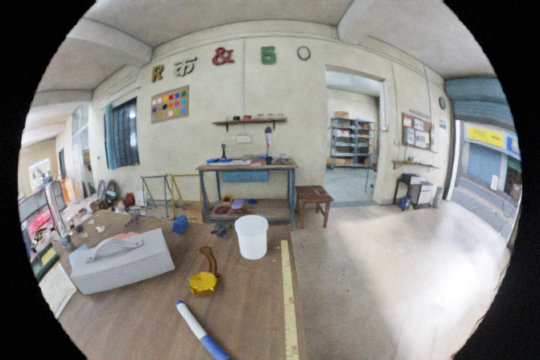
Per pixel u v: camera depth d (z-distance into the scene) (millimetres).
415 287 707
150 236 299
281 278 282
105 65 1111
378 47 1456
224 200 2128
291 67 1727
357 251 1339
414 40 896
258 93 1860
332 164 4973
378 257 1193
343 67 1688
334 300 859
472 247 622
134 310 146
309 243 1551
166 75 1723
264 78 1791
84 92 1277
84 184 2421
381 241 1414
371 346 420
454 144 1673
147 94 1805
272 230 457
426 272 788
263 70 1752
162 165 2188
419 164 1944
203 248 367
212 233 395
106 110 1716
